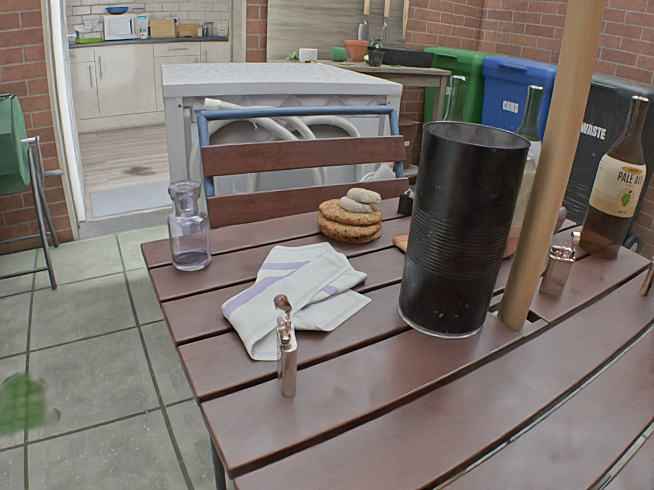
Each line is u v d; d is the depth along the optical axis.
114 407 1.148
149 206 2.435
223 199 0.749
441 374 0.383
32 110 1.668
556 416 0.337
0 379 1.164
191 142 0.978
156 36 4.180
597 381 0.375
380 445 0.310
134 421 1.114
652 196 2.021
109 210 2.356
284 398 0.347
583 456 0.297
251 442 0.305
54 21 1.720
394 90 1.106
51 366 1.254
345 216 0.599
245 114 0.768
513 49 2.600
